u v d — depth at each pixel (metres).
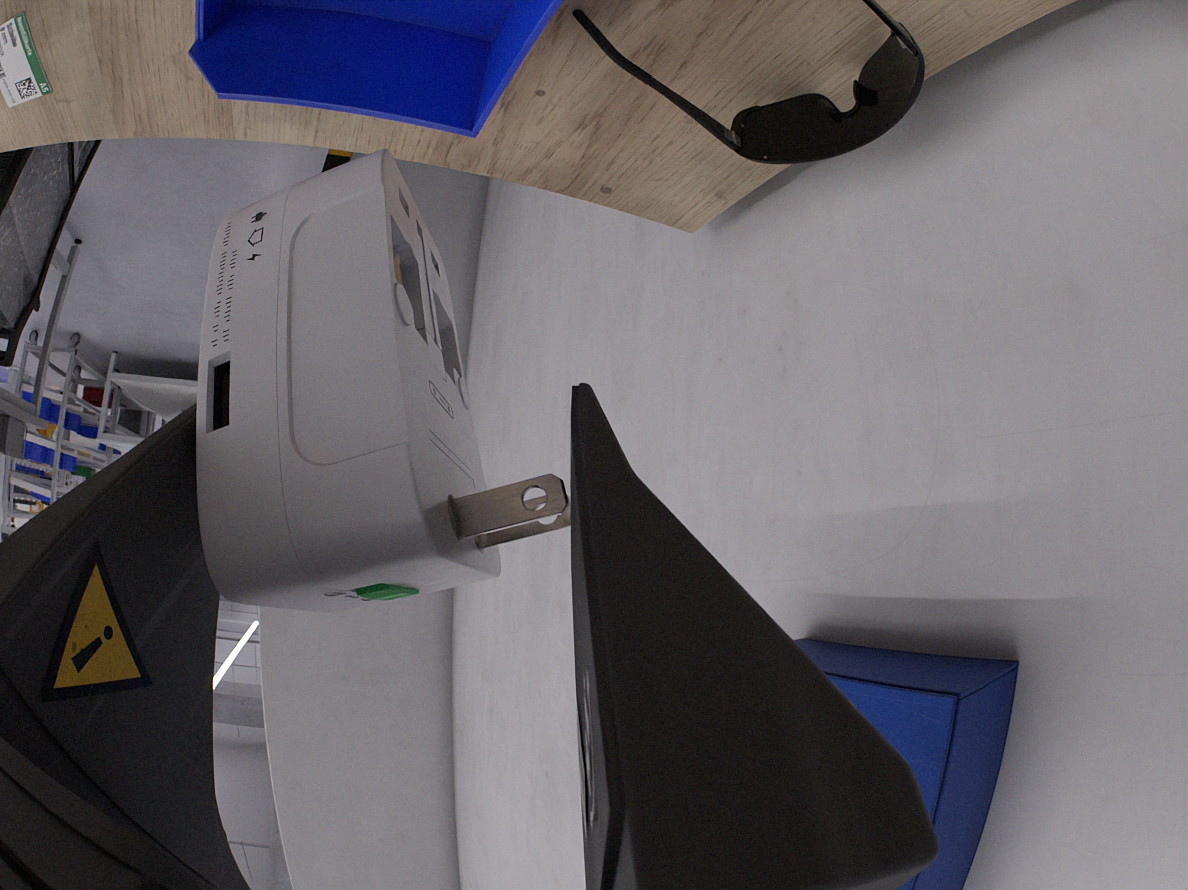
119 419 4.731
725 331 0.464
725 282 0.469
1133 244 0.157
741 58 0.259
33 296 0.871
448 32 0.239
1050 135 0.192
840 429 0.344
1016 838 0.169
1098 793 0.135
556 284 0.845
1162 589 0.138
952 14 0.182
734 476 0.437
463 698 1.125
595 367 0.688
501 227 1.219
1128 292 0.164
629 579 0.050
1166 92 0.104
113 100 0.218
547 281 0.884
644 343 0.586
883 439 0.311
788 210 0.399
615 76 0.284
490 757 0.931
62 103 0.191
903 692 0.199
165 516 0.072
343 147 0.340
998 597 0.226
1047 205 0.203
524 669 0.807
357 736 1.107
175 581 0.073
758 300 0.428
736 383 0.446
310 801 1.021
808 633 0.346
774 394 0.404
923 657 0.251
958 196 0.259
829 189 0.359
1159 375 0.150
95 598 0.053
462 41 0.242
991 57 0.215
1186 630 0.119
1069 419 0.199
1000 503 0.234
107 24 0.149
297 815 0.998
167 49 0.197
